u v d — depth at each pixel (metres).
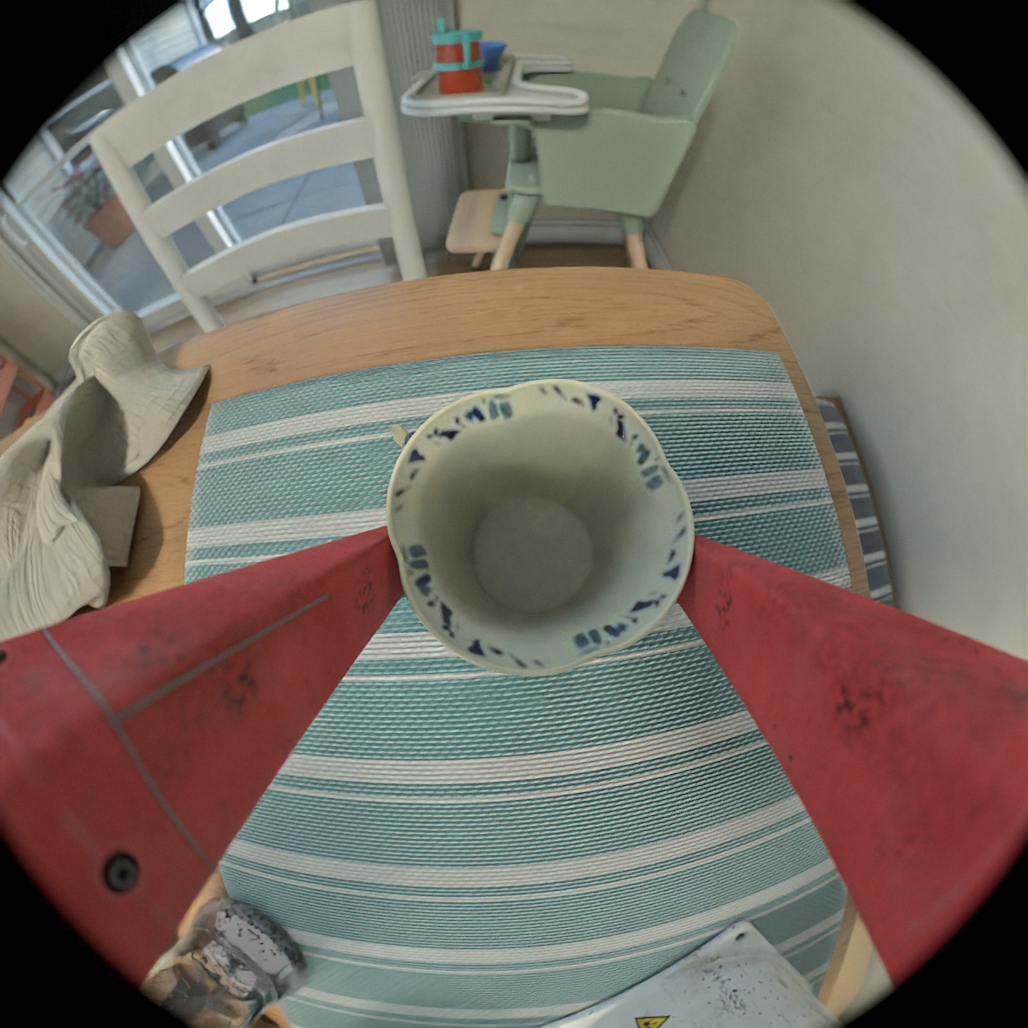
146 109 0.140
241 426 0.171
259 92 0.197
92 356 0.128
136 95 0.311
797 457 0.166
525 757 0.131
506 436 0.116
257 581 0.054
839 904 0.093
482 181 0.987
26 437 0.089
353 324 0.192
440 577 0.101
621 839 0.120
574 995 0.090
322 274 1.225
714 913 0.103
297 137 0.257
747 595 0.064
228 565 0.150
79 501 0.120
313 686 0.055
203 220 0.848
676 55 0.365
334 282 1.206
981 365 0.245
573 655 0.087
